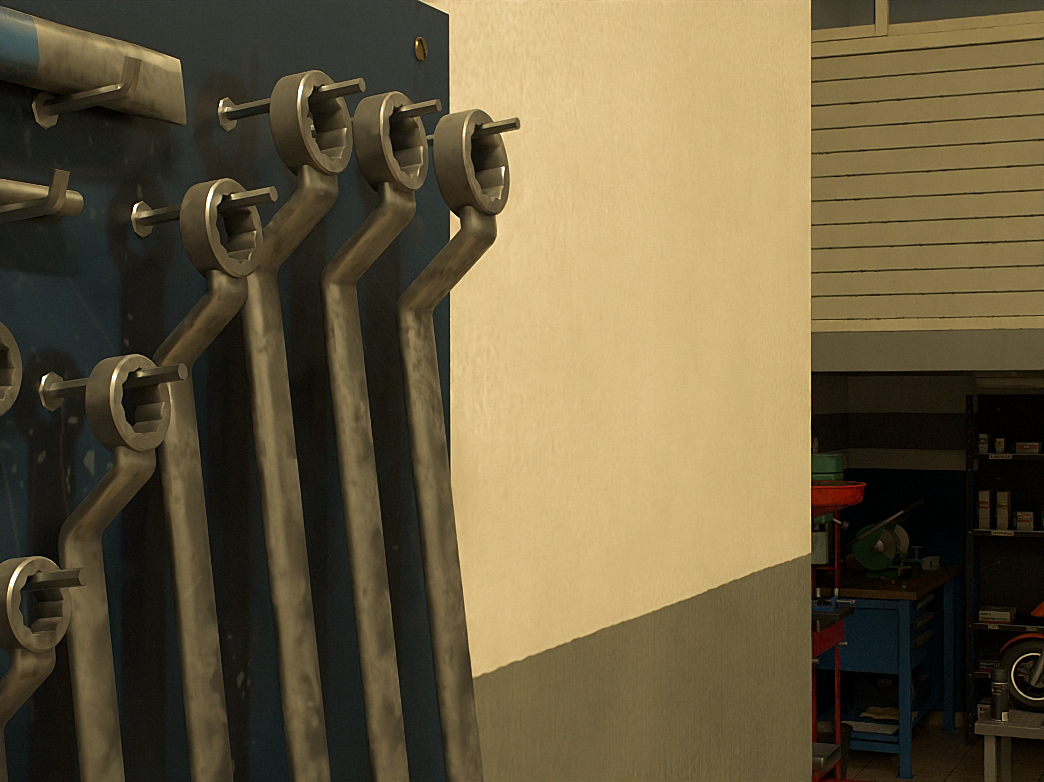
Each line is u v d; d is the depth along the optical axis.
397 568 0.715
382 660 0.634
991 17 6.199
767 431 1.318
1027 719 6.352
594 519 0.977
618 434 1.013
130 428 0.492
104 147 0.535
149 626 0.556
